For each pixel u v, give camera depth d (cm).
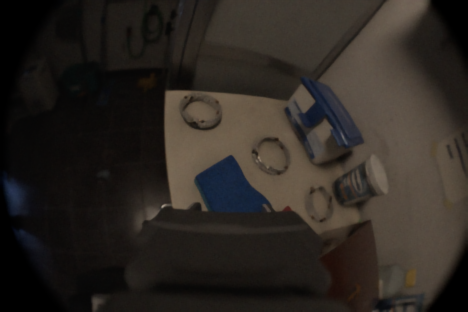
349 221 30.8
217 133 27.7
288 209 23.1
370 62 27.8
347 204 30.5
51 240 33.6
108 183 77.4
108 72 105.3
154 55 117.2
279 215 9.4
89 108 89.5
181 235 6.9
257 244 6.6
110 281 39.7
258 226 8.0
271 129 33.9
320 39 30.3
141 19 78.6
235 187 21.2
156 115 116.6
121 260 59.0
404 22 13.9
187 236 6.9
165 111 25.6
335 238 17.7
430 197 16.3
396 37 18.2
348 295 10.7
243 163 26.9
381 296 14.3
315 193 30.3
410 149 22.1
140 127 105.8
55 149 60.5
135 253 65.9
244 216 9.3
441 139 14.1
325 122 28.8
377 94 28.5
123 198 78.5
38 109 49.4
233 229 7.7
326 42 31.3
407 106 21.6
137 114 109.4
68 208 53.4
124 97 110.3
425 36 10.5
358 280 12.3
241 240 7.0
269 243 6.7
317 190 30.9
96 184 72.4
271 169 27.4
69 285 25.7
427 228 15.3
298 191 28.7
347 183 29.0
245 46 29.7
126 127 100.4
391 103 25.4
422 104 17.7
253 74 38.2
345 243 14.4
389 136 27.2
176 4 78.0
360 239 15.7
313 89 30.0
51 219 40.6
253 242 6.8
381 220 28.3
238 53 30.7
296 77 42.6
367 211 32.7
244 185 21.9
